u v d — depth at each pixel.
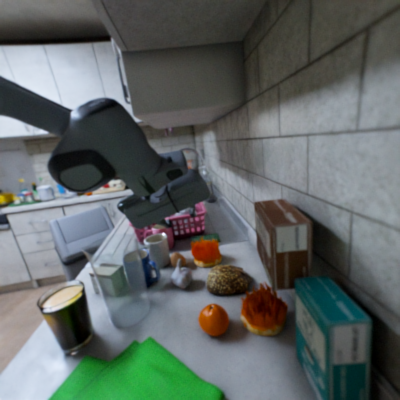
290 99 0.387
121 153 0.364
